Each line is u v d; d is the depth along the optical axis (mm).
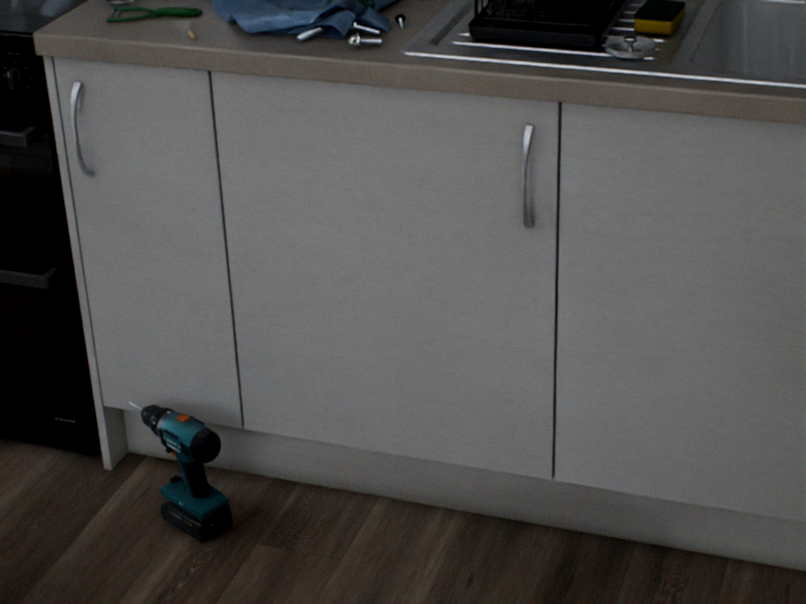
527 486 2826
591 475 2682
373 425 2789
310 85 2511
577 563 2750
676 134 2342
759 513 2604
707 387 2526
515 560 2763
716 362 2499
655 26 2507
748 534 2715
